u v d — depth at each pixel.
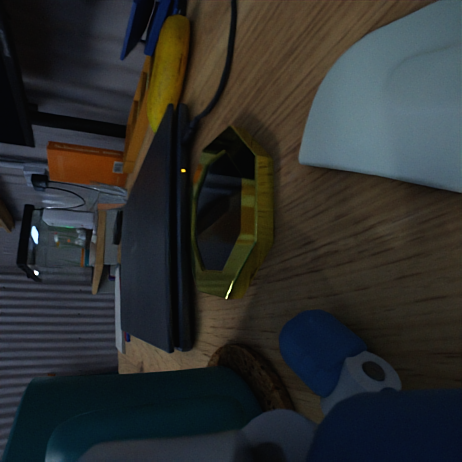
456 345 0.058
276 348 0.121
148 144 0.458
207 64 0.233
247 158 0.136
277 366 0.119
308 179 0.112
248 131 0.158
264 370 0.119
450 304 0.060
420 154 0.064
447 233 0.063
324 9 0.106
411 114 0.064
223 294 0.148
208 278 0.167
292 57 0.125
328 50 0.103
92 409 0.088
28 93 0.601
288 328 0.081
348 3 0.094
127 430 0.061
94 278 1.008
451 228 0.062
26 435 0.073
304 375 0.073
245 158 0.138
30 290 2.316
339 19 0.098
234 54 0.184
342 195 0.096
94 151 0.612
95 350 2.423
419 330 0.067
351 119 0.083
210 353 0.181
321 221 0.104
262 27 0.152
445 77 0.055
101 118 0.743
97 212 0.883
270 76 0.141
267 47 0.146
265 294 0.132
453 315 0.059
